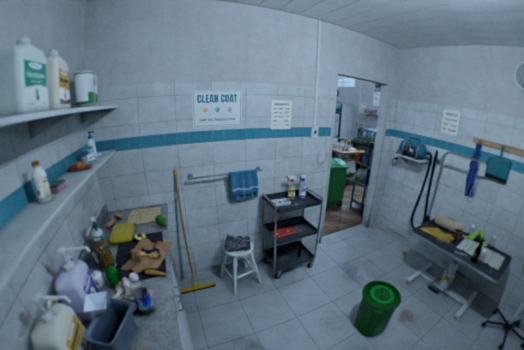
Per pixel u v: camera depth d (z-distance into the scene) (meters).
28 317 0.436
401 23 1.667
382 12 1.517
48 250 0.689
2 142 0.446
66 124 0.984
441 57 2.034
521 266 1.481
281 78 1.966
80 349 0.506
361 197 3.962
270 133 2.094
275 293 2.091
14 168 0.517
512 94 1.445
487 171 1.773
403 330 1.620
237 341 1.560
